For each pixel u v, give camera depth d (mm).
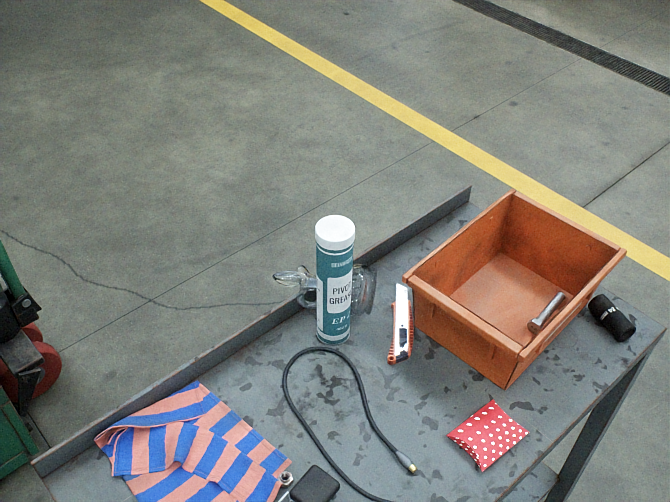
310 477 884
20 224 2377
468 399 1010
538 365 1056
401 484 912
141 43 3338
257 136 2781
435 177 2600
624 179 2607
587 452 1369
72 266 2233
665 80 3154
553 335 1059
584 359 1066
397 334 1081
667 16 3633
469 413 992
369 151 2716
